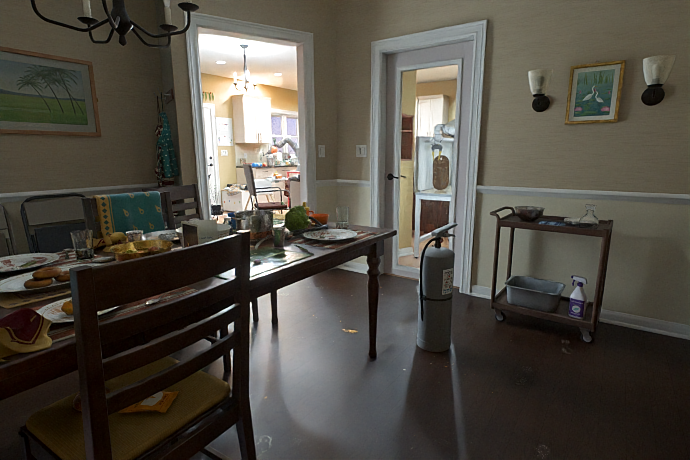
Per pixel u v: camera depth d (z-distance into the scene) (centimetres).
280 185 857.1
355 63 355.6
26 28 264.2
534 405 183.6
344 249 175.1
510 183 295.8
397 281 361.5
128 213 204.2
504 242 305.5
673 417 174.9
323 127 371.7
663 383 200.6
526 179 288.8
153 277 83.6
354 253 195.4
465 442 160.4
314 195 376.9
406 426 169.9
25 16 263.0
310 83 355.5
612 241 264.3
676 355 228.1
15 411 181.0
